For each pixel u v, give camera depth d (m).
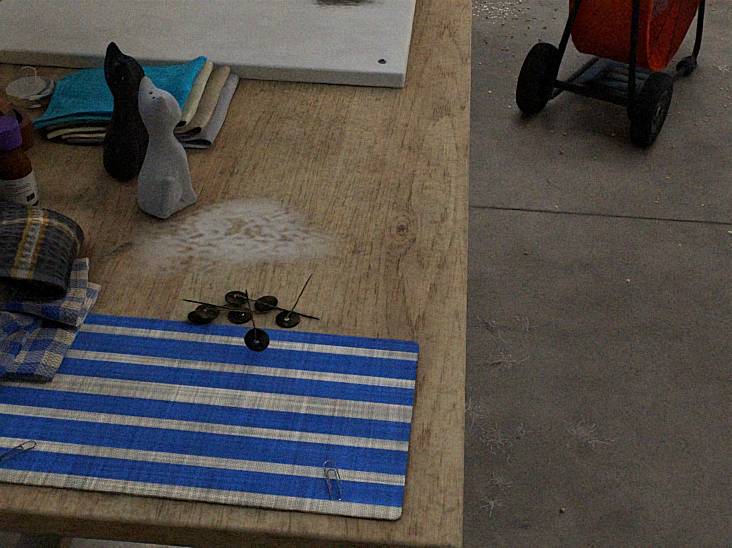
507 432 1.886
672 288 2.268
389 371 0.675
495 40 3.364
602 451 1.854
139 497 0.584
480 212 2.501
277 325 0.715
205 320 0.711
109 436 0.620
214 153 0.910
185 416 0.636
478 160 2.710
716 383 2.014
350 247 0.796
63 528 0.581
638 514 1.736
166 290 0.744
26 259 0.687
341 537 0.566
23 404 0.640
